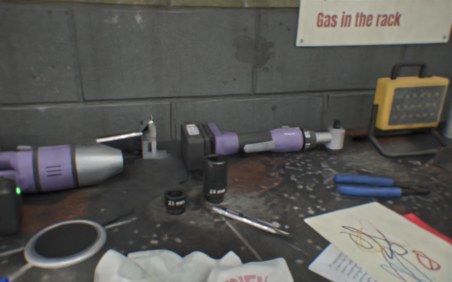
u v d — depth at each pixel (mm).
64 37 767
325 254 499
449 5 958
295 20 875
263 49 877
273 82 915
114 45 794
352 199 643
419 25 956
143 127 756
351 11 897
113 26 781
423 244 524
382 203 633
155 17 795
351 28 912
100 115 837
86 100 821
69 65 787
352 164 783
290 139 786
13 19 736
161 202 620
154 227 551
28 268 467
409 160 810
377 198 649
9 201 508
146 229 546
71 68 790
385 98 819
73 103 818
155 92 850
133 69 820
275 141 782
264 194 652
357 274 465
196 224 560
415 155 825
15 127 803
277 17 862
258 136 779
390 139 932
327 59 930
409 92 819
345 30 910
